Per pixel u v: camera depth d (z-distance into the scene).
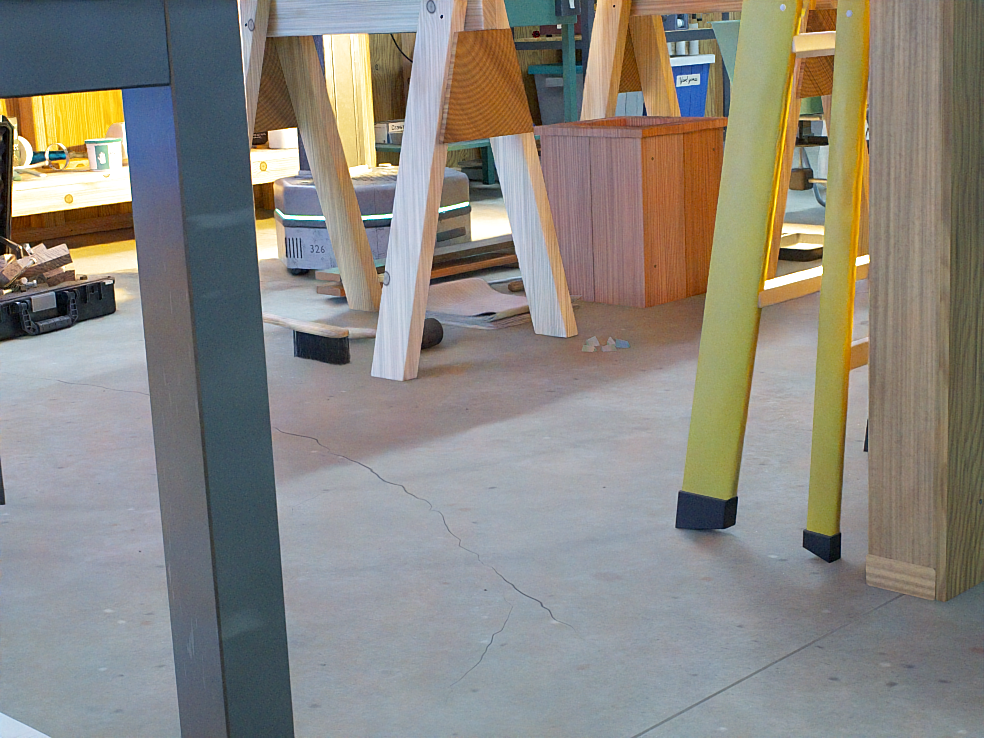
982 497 1.884
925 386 1.815
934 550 1.847
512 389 2.980
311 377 3.156
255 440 0.898
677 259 3.763
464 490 2.371
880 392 1.856
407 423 2.771
